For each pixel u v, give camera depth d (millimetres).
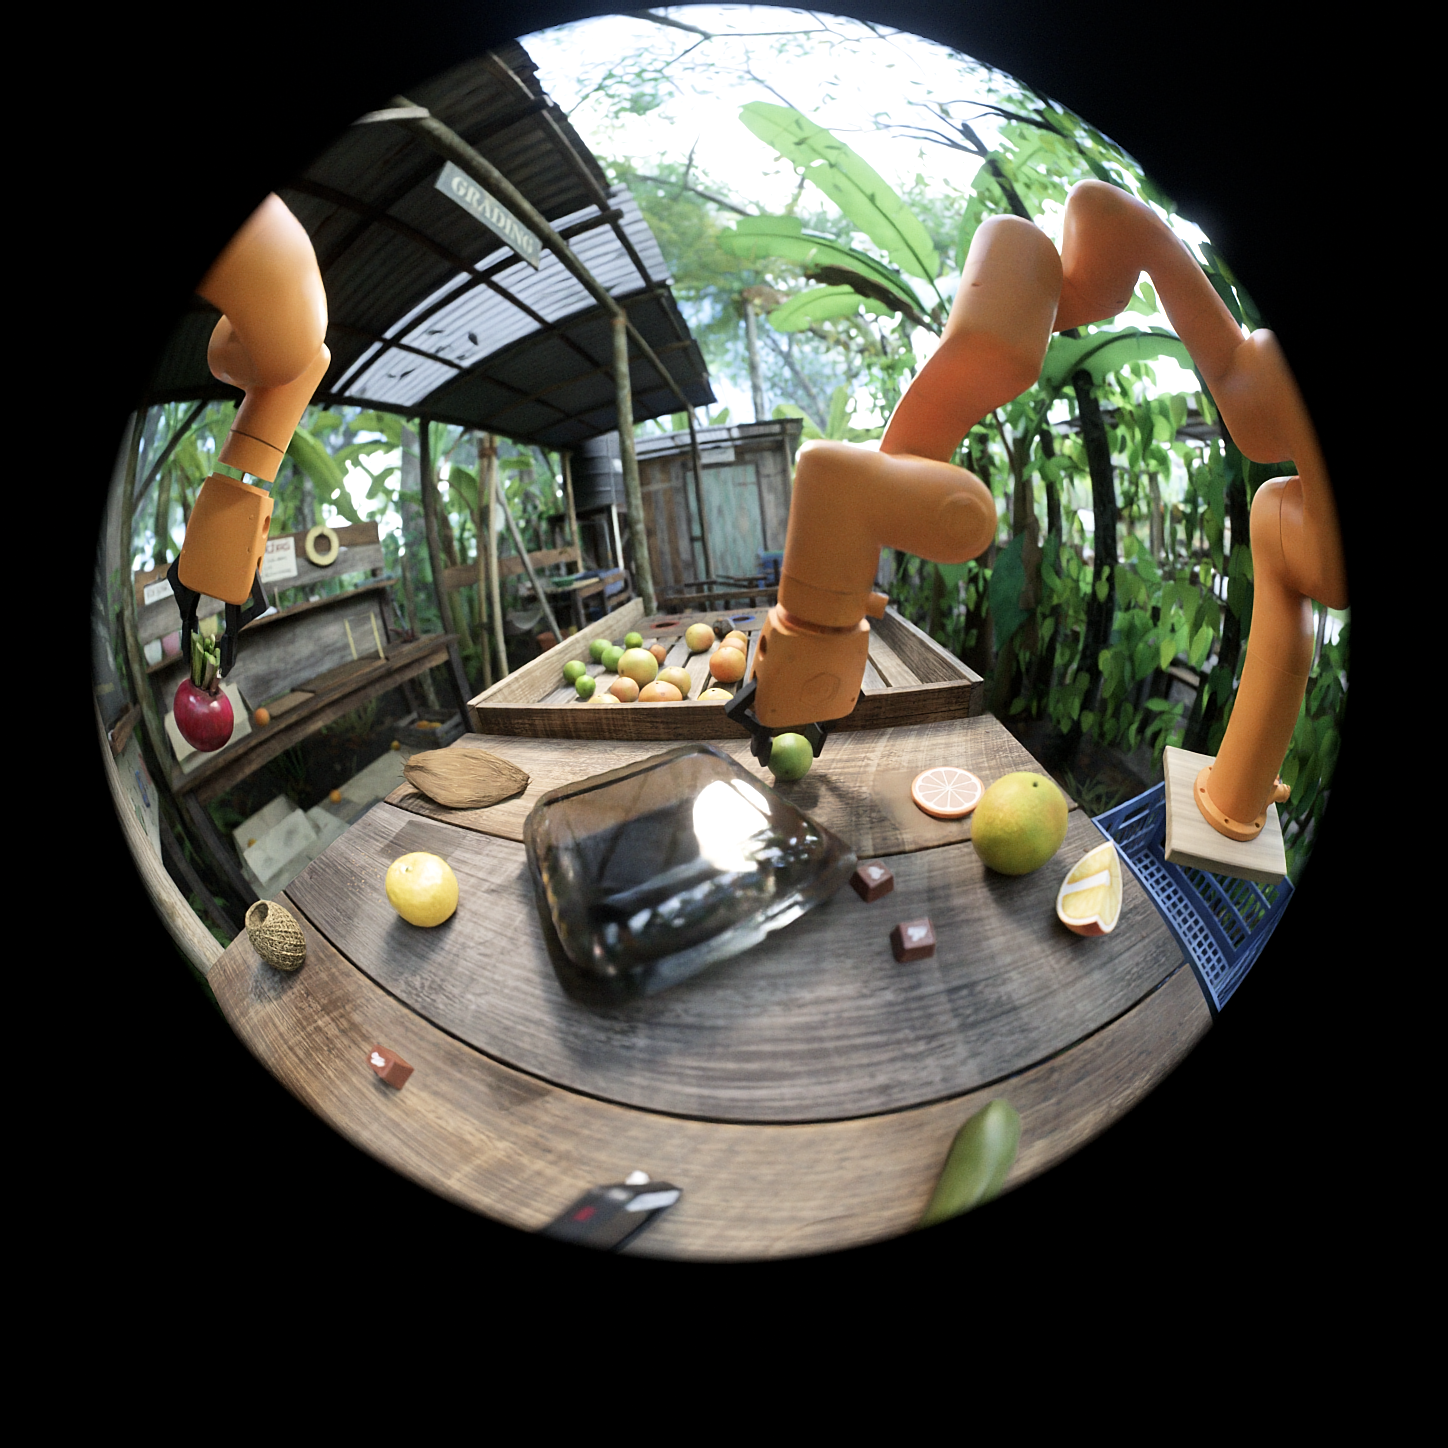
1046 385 904
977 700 447
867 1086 92
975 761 361
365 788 1174
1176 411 405
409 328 1018
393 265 619
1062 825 176
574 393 2706
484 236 753
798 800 362
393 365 1284
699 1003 166
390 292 765
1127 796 898
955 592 2377
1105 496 917
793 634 299
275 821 683
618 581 4008
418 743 1558
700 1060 125
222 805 711
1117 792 949
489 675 2479
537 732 545
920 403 271
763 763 384
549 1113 74
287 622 993
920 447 297
